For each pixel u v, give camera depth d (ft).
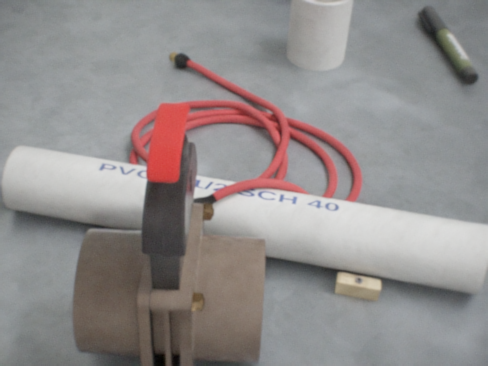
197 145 2.150
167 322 1.385
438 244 1.688
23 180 1.810
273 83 2.409
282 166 2.059
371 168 2.106
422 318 1.708
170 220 1.271
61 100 2.286
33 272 1.759
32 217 1.898
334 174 2.043
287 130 2.147
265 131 2.214
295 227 1.726
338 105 2.332
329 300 1.735
